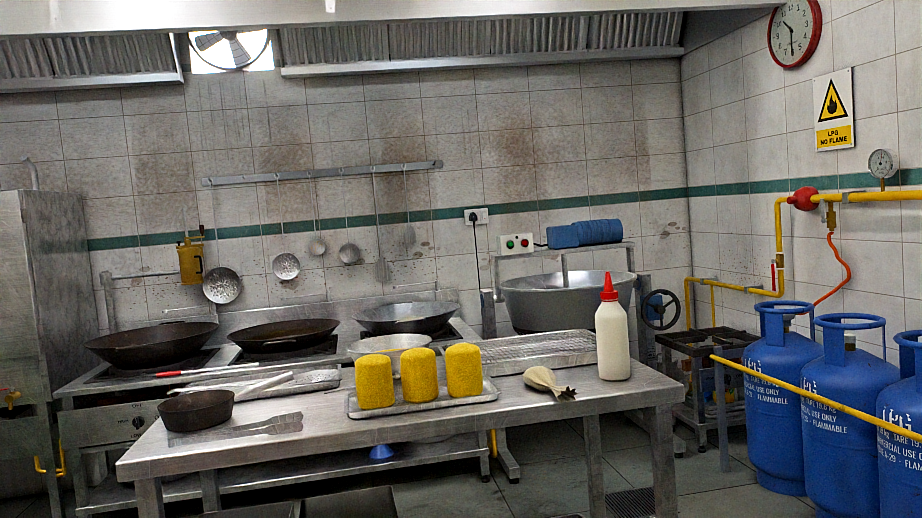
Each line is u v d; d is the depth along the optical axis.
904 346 2.087
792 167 2.900
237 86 3.382
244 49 3.374
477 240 3.635
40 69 3.162
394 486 3.056
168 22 2.400
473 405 1.409
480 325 3.668
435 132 3.561
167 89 3.328
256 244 3.445
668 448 1.460
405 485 3.056
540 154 3.663
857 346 2.623
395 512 1.647
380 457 2.977
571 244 3.182
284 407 1.518
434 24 3.364
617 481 2.904
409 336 1.826
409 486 3.041
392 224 3.554
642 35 3.628
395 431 1.331
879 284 2.482
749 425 2.739
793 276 2.966
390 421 1.350
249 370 2.777
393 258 3.566
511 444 3.454
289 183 3.453
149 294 3.374
